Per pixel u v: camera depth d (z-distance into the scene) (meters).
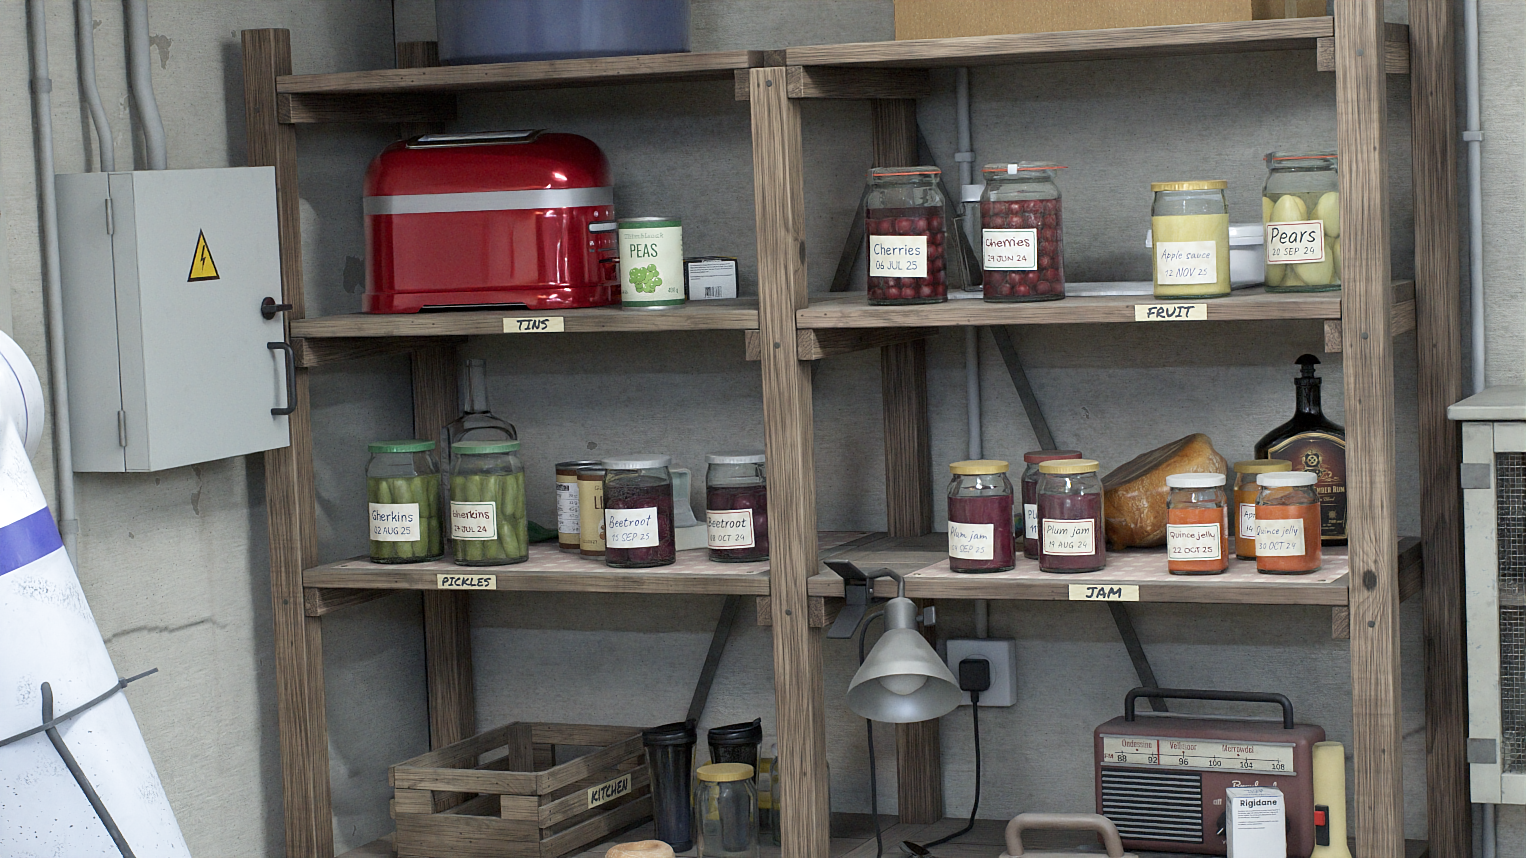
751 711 4.183
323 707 3.958
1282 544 3.488
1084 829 3.640
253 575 3.974
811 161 4.078
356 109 4.000
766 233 3.620
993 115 3.974
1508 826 3.801
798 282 3.627
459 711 4.282
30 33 3.552
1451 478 3.719
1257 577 3.484
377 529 3.924
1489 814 3.789
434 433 4.255
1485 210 3.744
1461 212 3.755
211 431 3.680
